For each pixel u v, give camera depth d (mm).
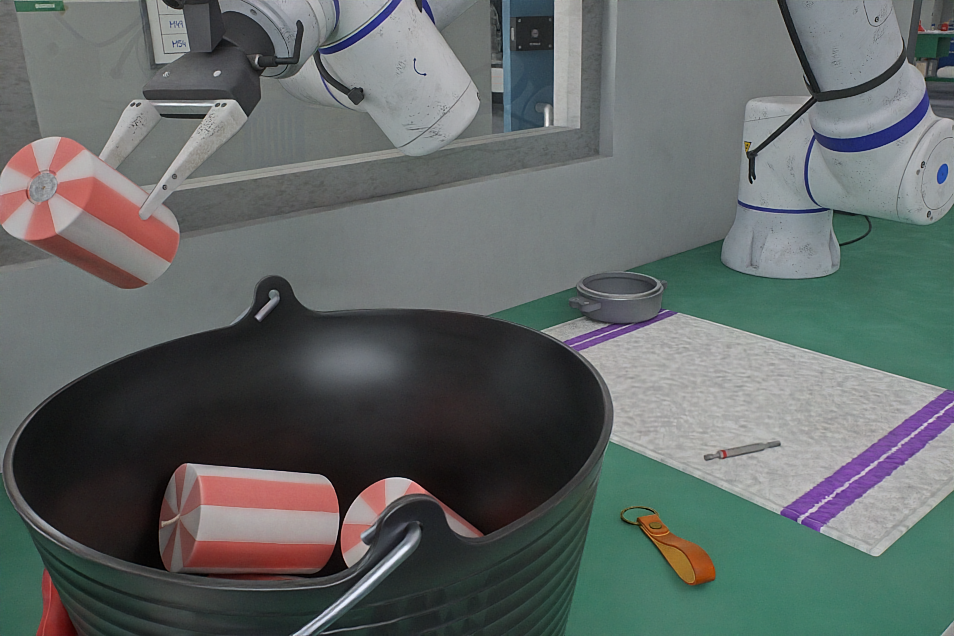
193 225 999
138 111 637
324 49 752
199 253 981
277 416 642
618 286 1309
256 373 632
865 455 852
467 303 1285
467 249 1259
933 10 15915
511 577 383
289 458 651
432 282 1229
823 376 1036
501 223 1292
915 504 767
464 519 612
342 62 754
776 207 1406
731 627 627
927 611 638
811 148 1324
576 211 1400
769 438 891
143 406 572
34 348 885
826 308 1279
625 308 1196
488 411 618
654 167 1511
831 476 816
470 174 1267
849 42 1105
